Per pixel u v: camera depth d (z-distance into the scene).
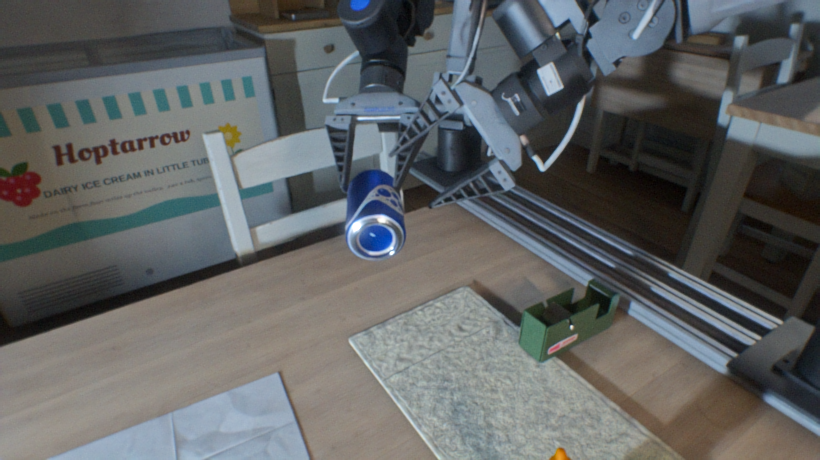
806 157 1.276
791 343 0.539
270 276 0.712
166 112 1.624
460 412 0.495
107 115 1.538
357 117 0.596
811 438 0.468
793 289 1.841
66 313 1.812
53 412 0.513
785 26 2.071
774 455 0.454
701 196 1.686
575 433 0.472
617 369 0.545
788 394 0.480
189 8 2.091
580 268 0.678
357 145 0.970
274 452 0.465
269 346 0.588
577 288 0.672
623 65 2.378
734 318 0.606
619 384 0.527
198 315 0.641
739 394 0.513
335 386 0.533
